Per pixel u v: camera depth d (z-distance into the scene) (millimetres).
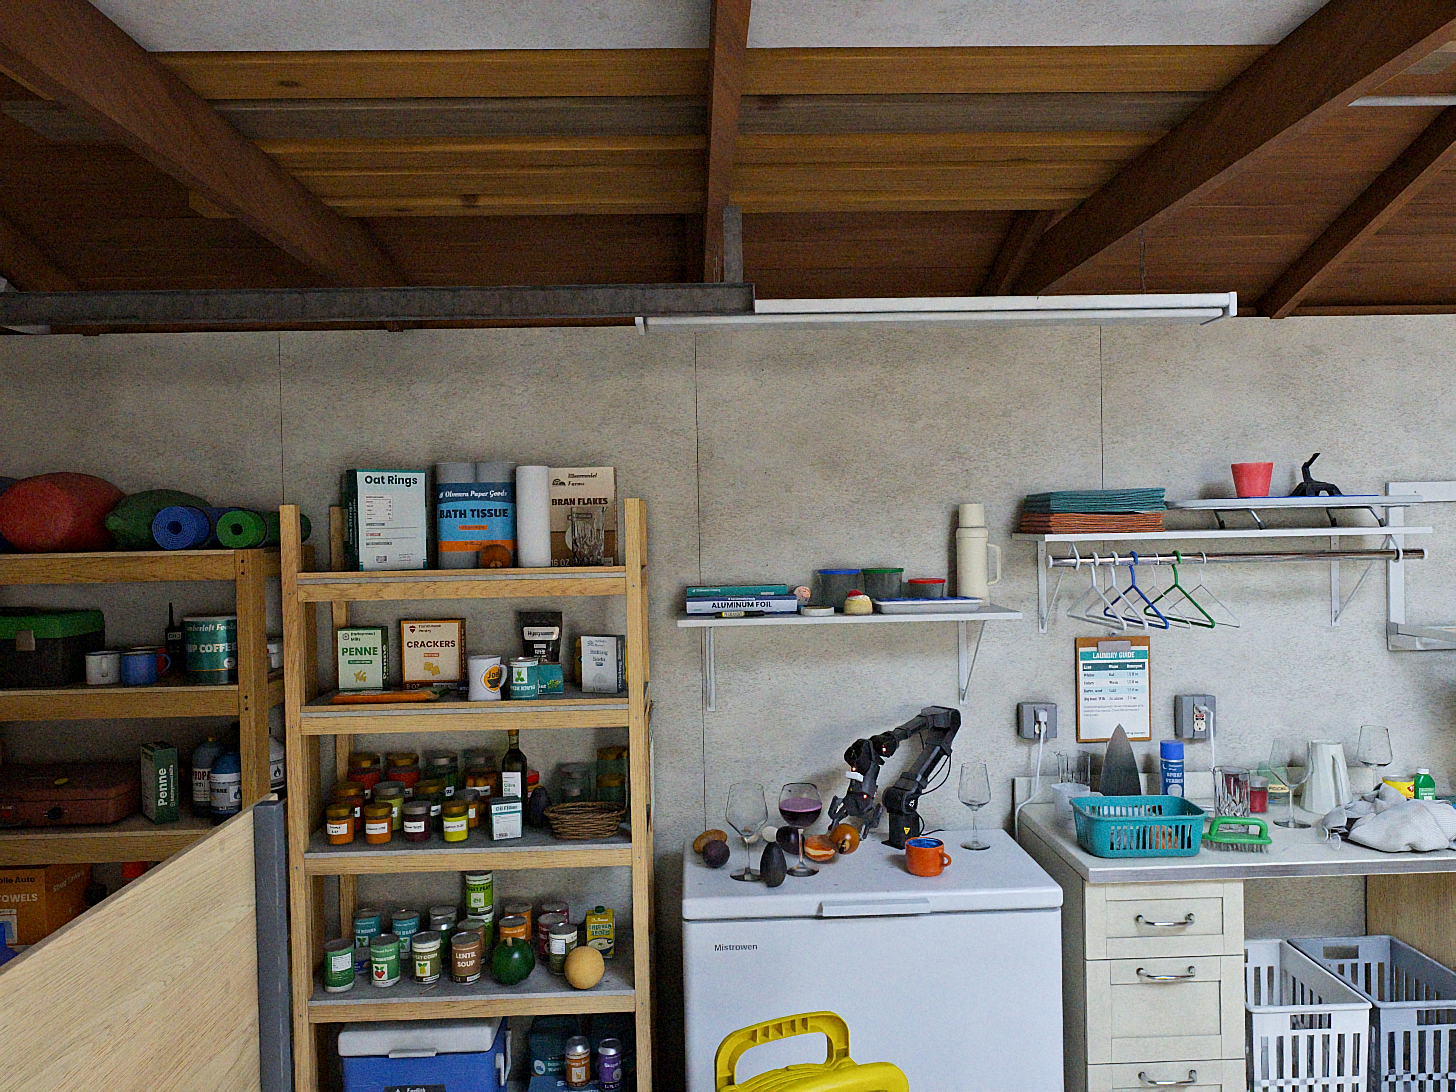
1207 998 2608
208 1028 1062
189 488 3070
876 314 2097
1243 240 2917
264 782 2674
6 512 2609
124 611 3070
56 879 2866
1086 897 2586
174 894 999
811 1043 2561
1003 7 1488
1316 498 2871
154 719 3077
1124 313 2113
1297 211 2792
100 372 3057
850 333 3127
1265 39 1607
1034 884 2594
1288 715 3188
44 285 2803
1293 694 3188
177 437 3067
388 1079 2733
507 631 3107
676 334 3110
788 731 3139
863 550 3138
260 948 1180
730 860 2823
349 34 1530
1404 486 3171
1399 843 2594
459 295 1915
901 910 2525
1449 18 1256
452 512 2836
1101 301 2099
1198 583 3173
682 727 3128
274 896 1180
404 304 1912
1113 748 2969
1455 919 2817
